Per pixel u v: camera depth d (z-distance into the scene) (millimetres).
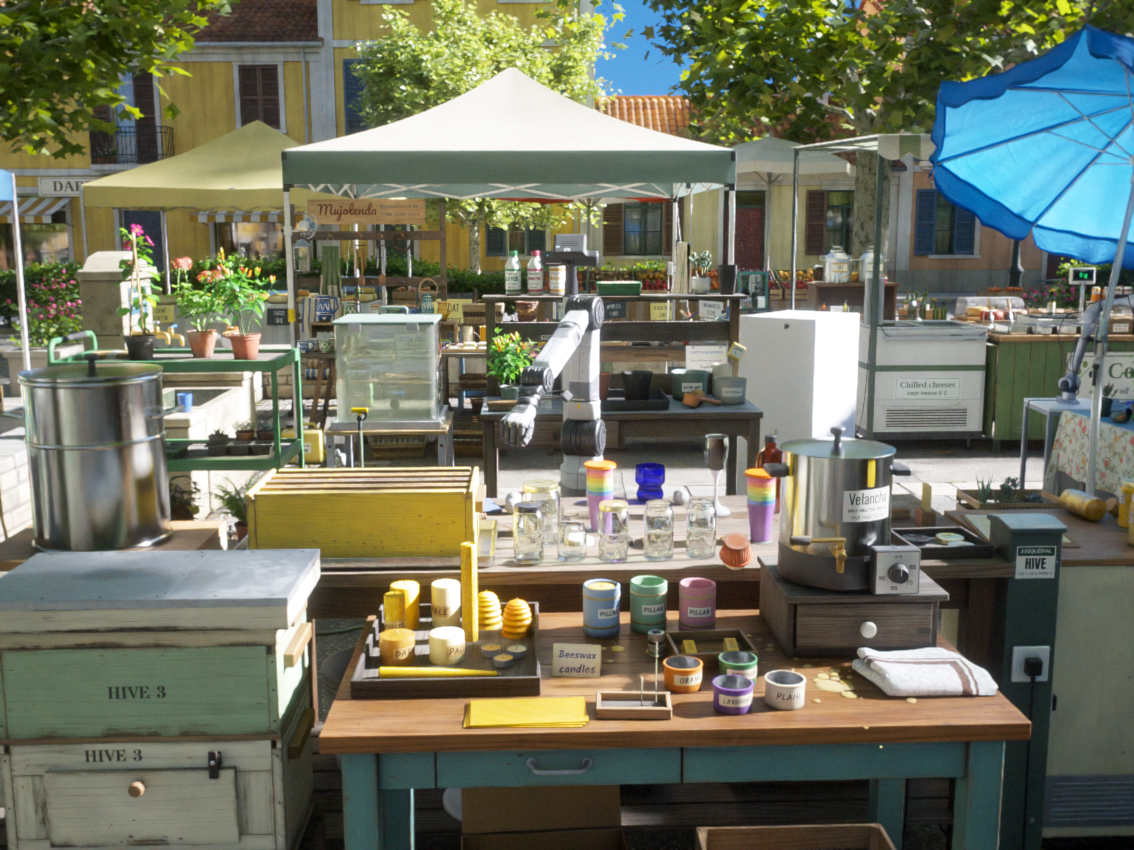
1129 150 4856
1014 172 5083
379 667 2146
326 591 2543
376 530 2527
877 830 2398
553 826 2367
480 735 1876
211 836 2055
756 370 5667
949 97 4440
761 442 5701
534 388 3060
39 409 2470
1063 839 3004
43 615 1970
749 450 4818
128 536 2542
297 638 2149
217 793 2041
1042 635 2586
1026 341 8068
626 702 1982
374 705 1988
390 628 2249
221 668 2020
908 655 2127
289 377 11059
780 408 5608
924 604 2178
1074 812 2870
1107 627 2794
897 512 2943
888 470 2156
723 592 2578
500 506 3095
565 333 3254
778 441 5639
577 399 3401
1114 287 4425
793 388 5549
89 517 2498
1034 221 5392
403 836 2446
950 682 2018
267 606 1981
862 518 2135
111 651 2008
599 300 3389
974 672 2053
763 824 2675
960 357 8199
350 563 2506
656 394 5153
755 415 4779
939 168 5134
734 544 2485
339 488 2598
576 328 3280
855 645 2186
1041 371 8129
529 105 8491
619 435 4794
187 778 2034
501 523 2914
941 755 1960
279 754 2049
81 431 2466
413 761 1926
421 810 2732
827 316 5605
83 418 2463
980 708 1966
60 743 2032
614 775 1941
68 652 2005
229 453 4996
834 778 1960
